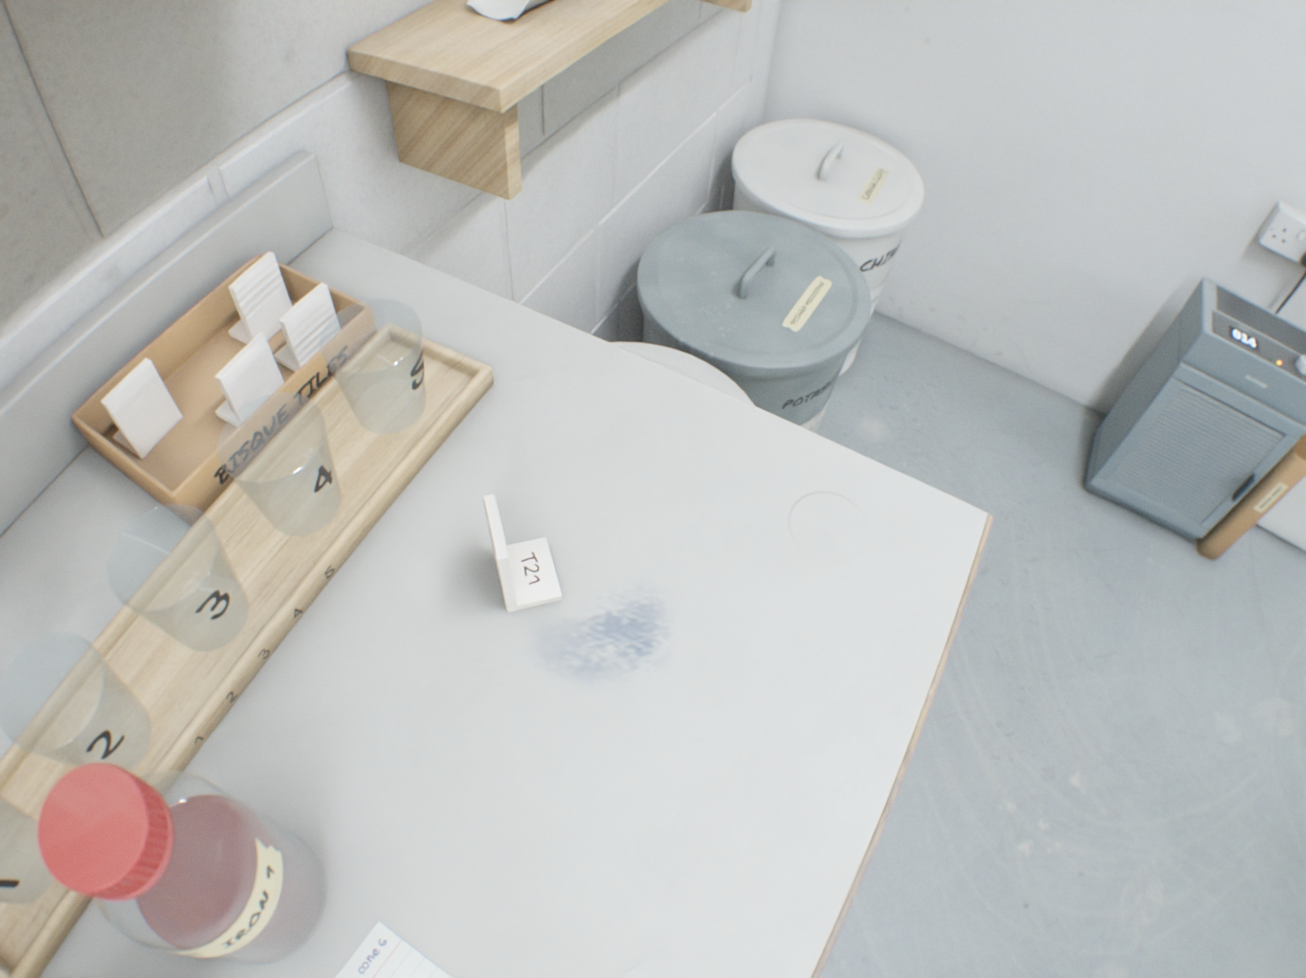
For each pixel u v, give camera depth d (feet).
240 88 1.760
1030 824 4.152
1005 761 4.376
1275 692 4.688
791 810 1.377
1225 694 4.673
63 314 1.573
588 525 1.703
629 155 4.020
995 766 4.356
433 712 1.436
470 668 1.494
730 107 5.042
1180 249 4.821
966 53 4.664
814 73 5.293
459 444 1.803
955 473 5.614
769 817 1.368
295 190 2.019
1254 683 4.726
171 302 1.790
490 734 1.422
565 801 1.361
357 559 1.610
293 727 1.388
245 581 1.534
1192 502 5.106
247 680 1.413
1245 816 4.166
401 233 2.654
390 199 2.517
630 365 1.981
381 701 1.438
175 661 1.415
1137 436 4.979
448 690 1.464
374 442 1.764
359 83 2.134
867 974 3.650
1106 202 4.888
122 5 1.352
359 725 1.406
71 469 1.673
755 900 1.278
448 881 1.258
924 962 3.690
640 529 1.707
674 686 1.506
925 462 5.652
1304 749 4.433
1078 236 5.174
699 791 1.389
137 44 1.436
